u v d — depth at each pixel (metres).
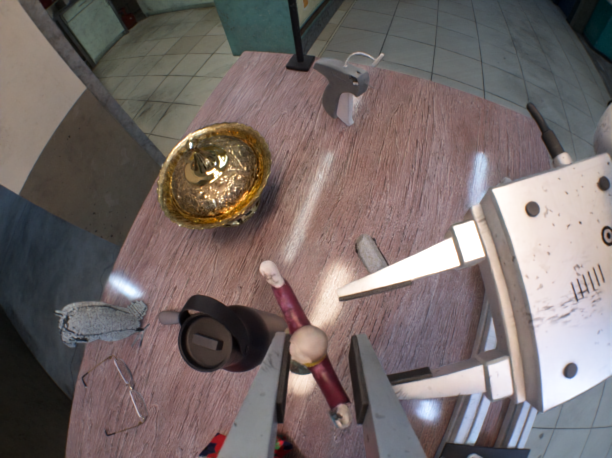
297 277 0.437
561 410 0.790
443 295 0.401
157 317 0.434
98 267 1.321
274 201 0.487
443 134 0.504
